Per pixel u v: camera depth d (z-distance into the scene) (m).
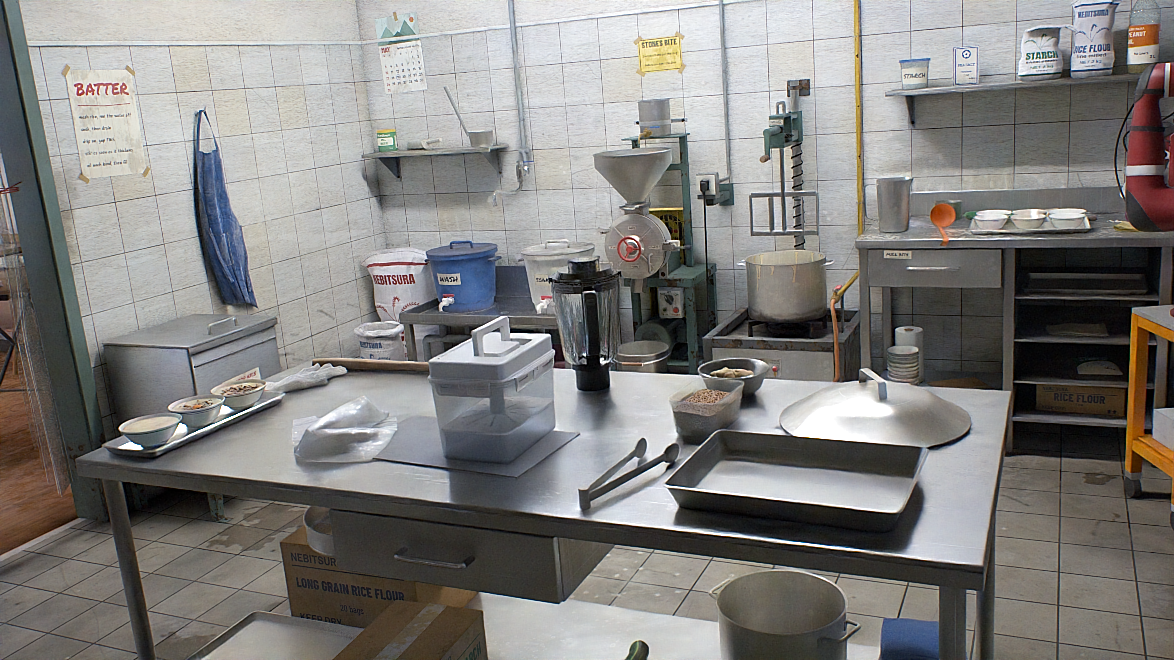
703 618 2.896
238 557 3.541
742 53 4.501
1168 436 3.248
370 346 5.058
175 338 3.844
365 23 5.274
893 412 1.878
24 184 3.685
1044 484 3.588
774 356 4.122
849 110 4.369
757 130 4.556
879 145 4.352
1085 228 3.610
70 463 3.959
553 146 4.995
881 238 3.860
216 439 2.209
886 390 1.923
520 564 1.732
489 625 2.563
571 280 2.236
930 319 4.438
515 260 5.241
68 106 3.765
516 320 4.619
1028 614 2.779
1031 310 4.134
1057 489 3.539
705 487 1.736
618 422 2.103
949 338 4.424
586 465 1.883
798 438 1.813
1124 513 3.320
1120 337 3.661
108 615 3.204
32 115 3.619
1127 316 3.927
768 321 4.231
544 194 5.079
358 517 1.862
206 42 4.353
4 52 3.564
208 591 3.308
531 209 5.130
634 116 4.782
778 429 1.986
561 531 1.679
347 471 1.953
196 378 3.742
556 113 4.946
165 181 4.179
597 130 4.877
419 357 5.289
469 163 5.216
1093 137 4.007
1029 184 4.144
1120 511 3.336
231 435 2.228
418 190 5.385
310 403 2.417
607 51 4.761
